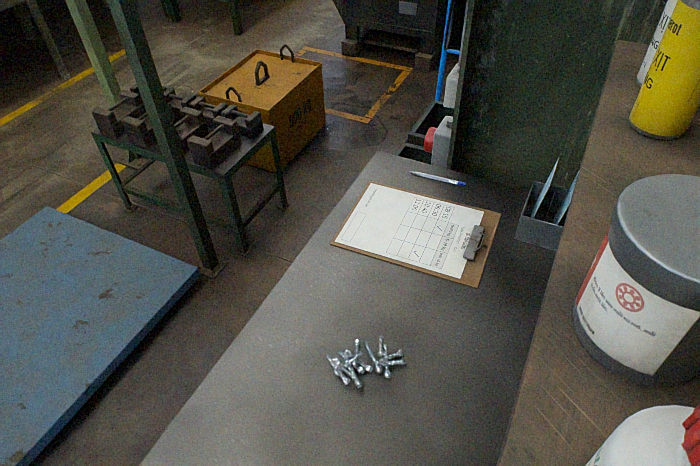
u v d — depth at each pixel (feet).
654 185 1.184
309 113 8.865
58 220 7.464
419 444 2.528
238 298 6.705
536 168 4.346
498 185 3.930
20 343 5.954
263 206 7.362
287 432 2.590
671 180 1.193
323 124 9.495
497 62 3.892
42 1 13.931
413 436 2.557
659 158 1.904
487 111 4.203
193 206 6.218
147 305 6.300
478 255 3.404
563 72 3.716
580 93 3.760
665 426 0.735
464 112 4.177
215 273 6.988
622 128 2.050
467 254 3.378
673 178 1.198
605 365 1.286
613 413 1.209
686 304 1.037
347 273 3.336
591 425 1.190
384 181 4.003
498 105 4.123
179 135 6.492
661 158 1.903
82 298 6.408
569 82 3.743
